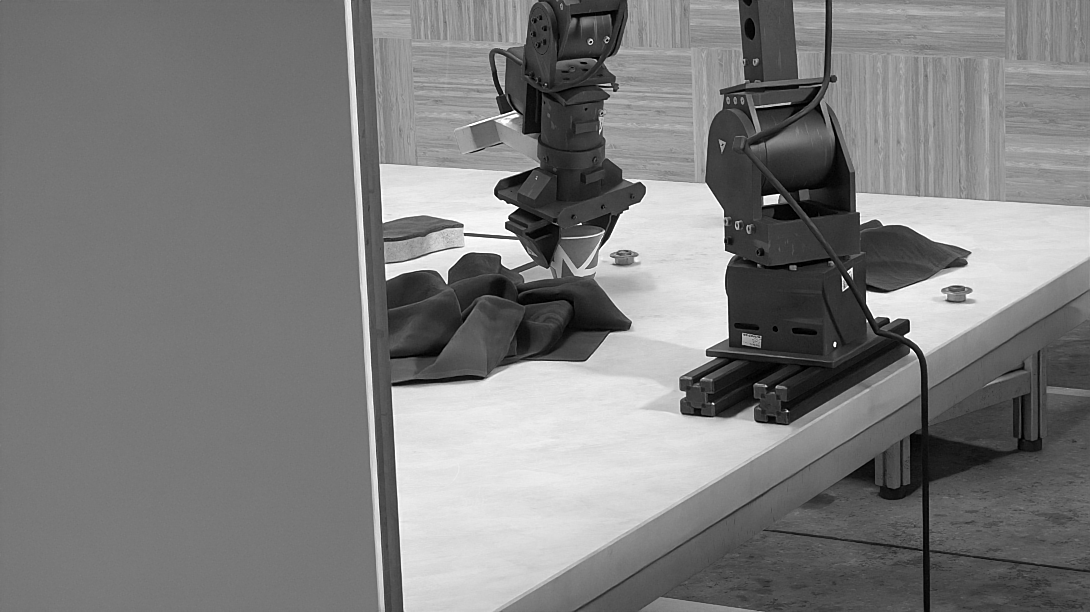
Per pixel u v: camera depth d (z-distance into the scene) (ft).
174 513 5.575
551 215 8.455
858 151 9.983
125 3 5.365
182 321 5.461
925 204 9.753
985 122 9.719
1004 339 8.208
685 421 7.118
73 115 5.487
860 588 13.072
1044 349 15.078
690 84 10.262
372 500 5.323
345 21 5.121
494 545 6.181
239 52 5.255
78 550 5.723
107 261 5.523
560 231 8.562
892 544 13.694
